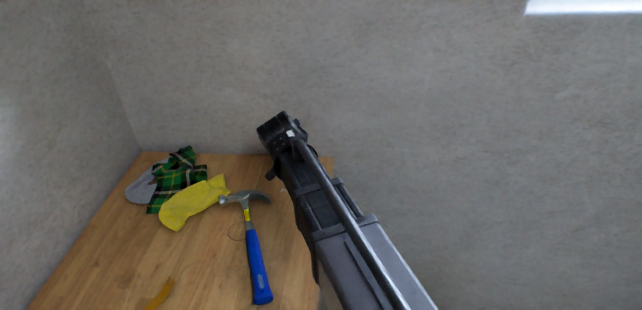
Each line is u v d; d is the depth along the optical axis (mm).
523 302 1477
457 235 1309
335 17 925
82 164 1012
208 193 1052
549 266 1338
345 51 973
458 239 1320
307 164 601
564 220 1204
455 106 1022
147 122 1202
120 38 1039
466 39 913
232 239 936
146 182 1100
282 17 943
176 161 1135
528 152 1074
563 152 1058
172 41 1023
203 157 1201
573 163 1075
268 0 923
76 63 978
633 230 1189
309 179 632
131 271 885
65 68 942
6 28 779
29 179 848
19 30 810
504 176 1135
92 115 1043
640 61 884
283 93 1072
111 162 1130
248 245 888
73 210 984
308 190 598
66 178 957
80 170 1005
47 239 903
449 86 990
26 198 842
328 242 509
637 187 1092
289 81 1047
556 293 1419
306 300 797
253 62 1028
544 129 1025
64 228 955
